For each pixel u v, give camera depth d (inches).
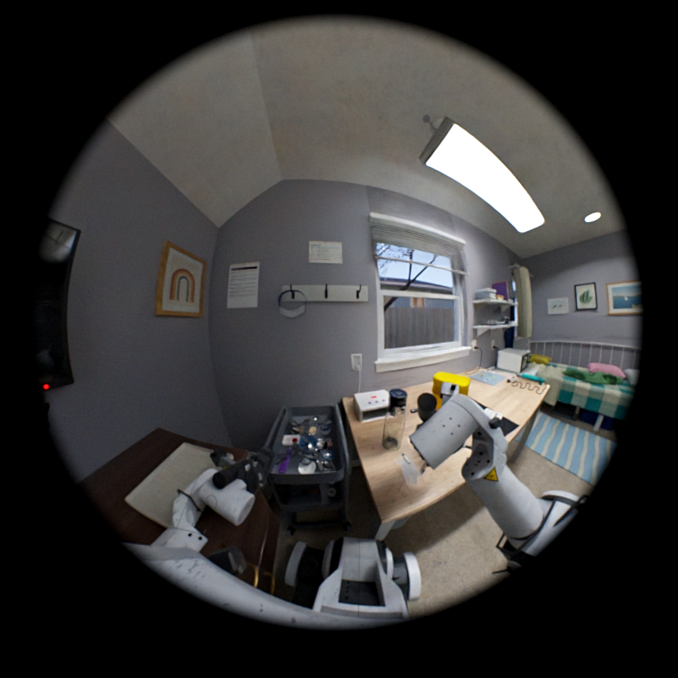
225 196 20.94
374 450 15.03
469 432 4.54
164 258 13.11
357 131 15.88
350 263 31.15
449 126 6.28
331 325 30.59
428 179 25.79
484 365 39.23
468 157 9.45
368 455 14.27
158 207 9.61
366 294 30.96
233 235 27.03
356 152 21.30
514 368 28.44
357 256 31.39
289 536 10.85
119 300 7.05
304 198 29.42
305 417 27.84
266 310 28.59
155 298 12.78
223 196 20.56
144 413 8.51
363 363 31.68
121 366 6.89
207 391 23.51
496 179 10.47
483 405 18.22
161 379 12.97
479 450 4.39
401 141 16.80
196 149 8.69
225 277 27.03
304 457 16.94
